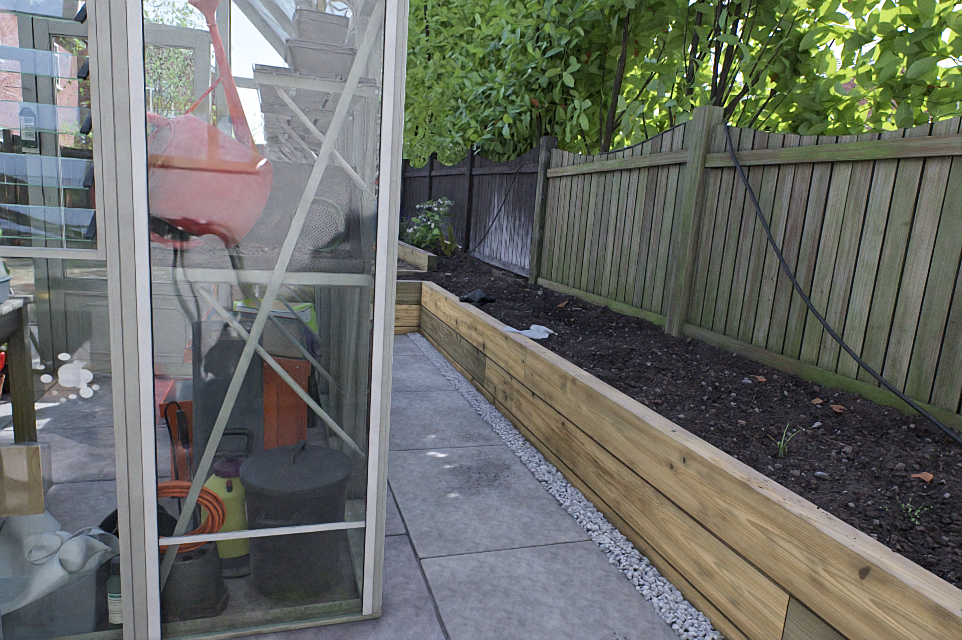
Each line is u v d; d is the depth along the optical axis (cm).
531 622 177.3
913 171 212.0
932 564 140.3
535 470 278.3
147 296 139.5
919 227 210.1
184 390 237.9
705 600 183.0
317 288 404.8
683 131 332.7
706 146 311.4
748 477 171.8
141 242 137.0
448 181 792.1
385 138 148.3
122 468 145.6
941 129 203.4
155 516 149.9
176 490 157.0
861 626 134.4
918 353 209.9
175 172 139.9
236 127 154.7
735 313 293.9
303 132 266.3
